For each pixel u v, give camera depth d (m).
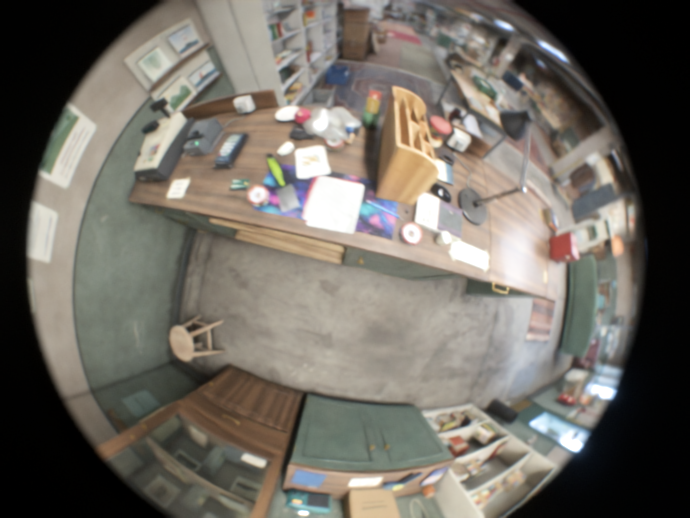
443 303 1.427
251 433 0.613
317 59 1.681
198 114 0.657
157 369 0.934
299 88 1.675
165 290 1.185
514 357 1.289
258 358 1.346
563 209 1.688
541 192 1.699
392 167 0.412
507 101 2.297
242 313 1.410
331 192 0.583
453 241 0.570
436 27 2.557
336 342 1.381
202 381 1.200
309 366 1.344
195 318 1.291
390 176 0.453
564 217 1.652
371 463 0.512
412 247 0.566
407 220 0.581
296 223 0.577
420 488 0.357
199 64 0.568
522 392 1.152
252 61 0.852
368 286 1.454
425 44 2.793
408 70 2.091
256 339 1.375
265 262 1.481
